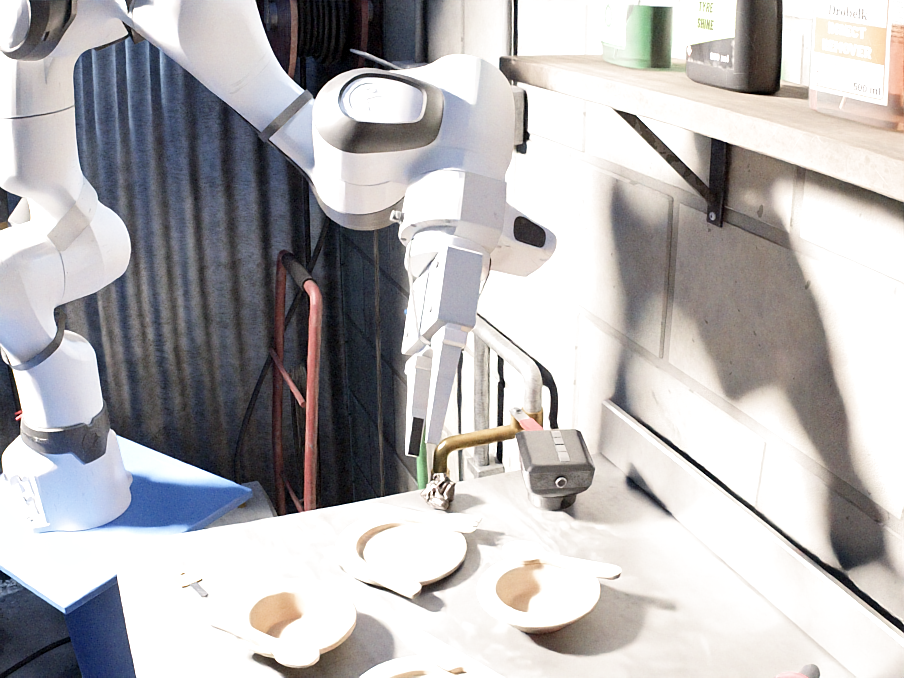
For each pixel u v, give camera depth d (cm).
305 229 212.1
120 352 218.7
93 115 197.9
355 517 106.7
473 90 84.8
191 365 226.4
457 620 89.7
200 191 213.7
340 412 246.1
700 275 103.0
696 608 90.6
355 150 82.3
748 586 93.6
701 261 102.5
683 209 104.1
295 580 90.3
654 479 109.0
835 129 58.6
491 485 113.4
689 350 107.0
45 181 103.3
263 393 235.1
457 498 110.6
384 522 103.5
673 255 107.6
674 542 101.6
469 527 101.5
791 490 92.8
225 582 94.5
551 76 86.3
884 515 80.5
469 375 170.6
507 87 87.2
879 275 77.9
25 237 105.9
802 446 90.6
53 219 108.9
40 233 106.6
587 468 104.1
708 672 81.6
